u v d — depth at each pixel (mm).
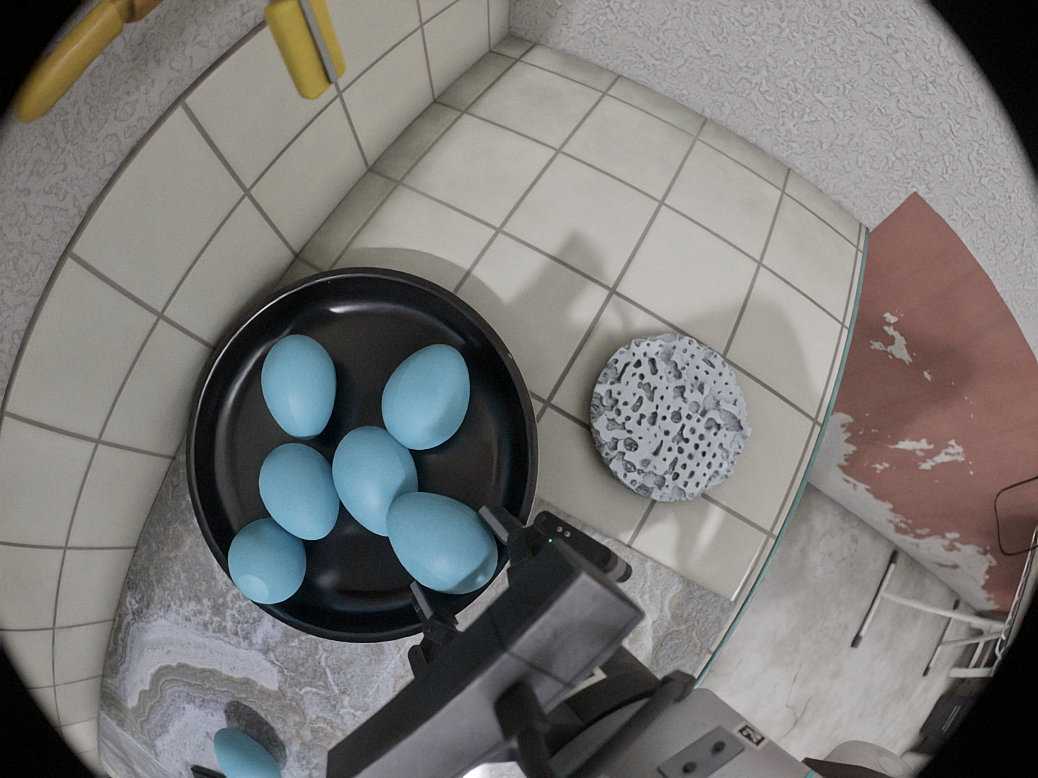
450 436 335
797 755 970
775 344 385
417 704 119
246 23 201
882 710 971
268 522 307
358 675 320
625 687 158
